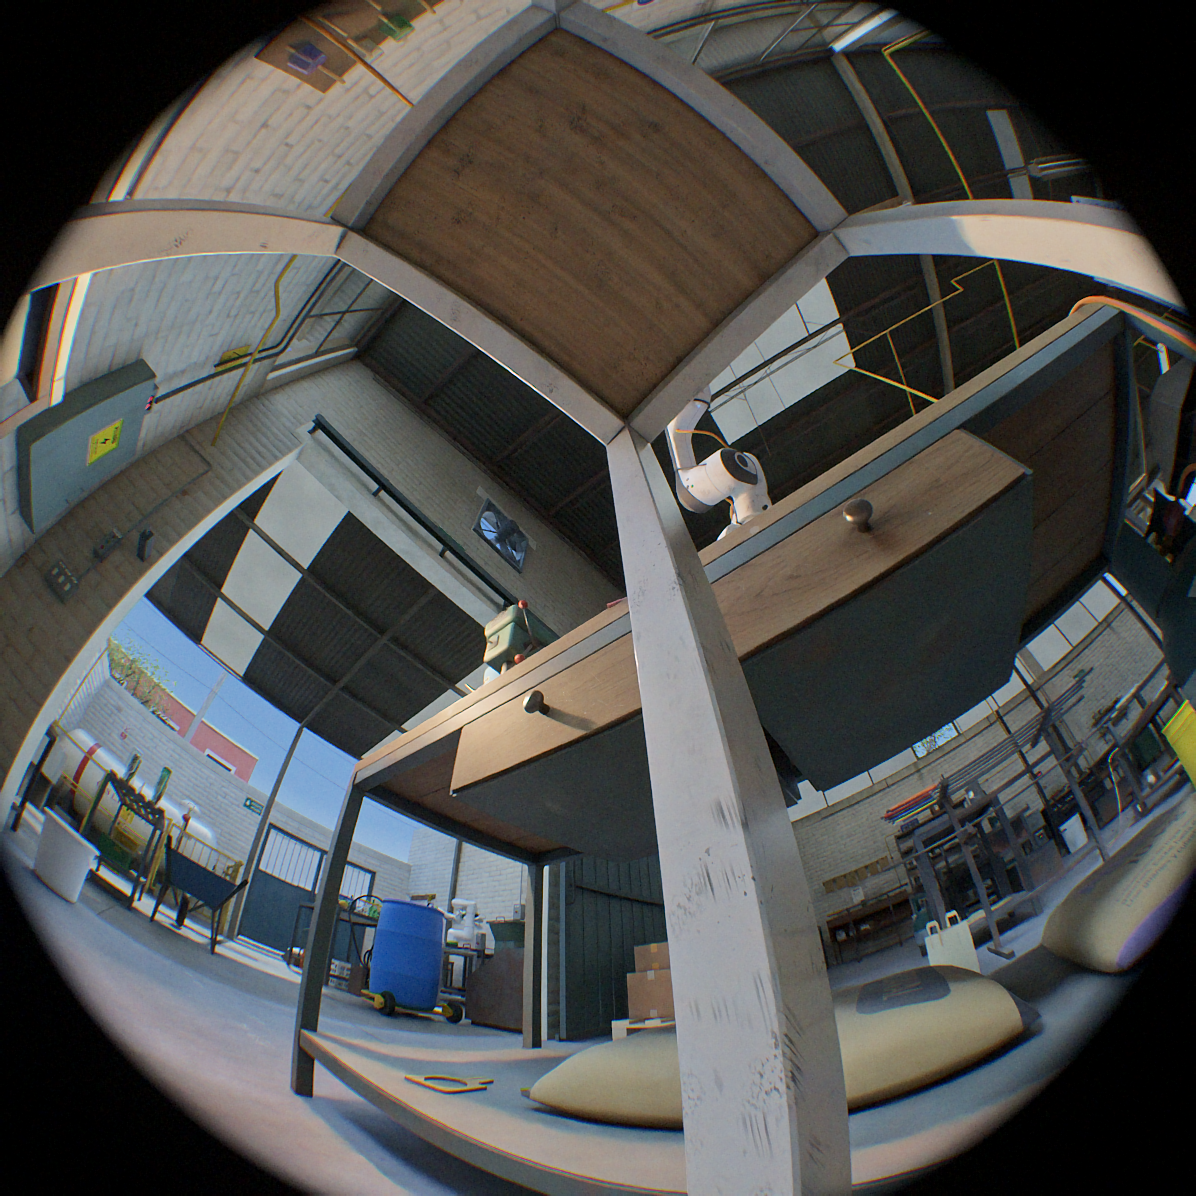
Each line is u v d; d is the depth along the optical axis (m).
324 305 2.977
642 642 0.205
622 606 0.606
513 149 0.258
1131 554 0.318
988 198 2.118
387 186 0.257
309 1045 0.335
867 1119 0.109
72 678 0.742
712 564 0.534
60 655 0.666
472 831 1.079
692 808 0.129
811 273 0.321
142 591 1.232
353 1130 0.206
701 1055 0.069
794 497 0.506
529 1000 0.839
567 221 0.319
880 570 0.352
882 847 5.825
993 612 0.383
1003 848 1.971
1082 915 0.147
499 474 5.012
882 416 5.102
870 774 6.968
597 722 0.483
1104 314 0.201
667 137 0.252
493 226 0.316
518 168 0.274
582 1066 0.307
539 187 0.291
